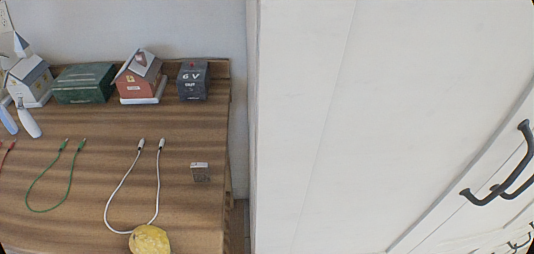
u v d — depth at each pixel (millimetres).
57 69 793
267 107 236
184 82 727
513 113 275
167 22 757
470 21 196
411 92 247
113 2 697
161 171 576
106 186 536
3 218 445
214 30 788
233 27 787
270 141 268
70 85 698
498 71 235
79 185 533
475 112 275
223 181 563
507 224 602
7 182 516
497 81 245
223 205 524
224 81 866
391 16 191
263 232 425
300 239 480
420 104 259
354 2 175
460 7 187
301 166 303
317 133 265
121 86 706
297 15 179
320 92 228
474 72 234
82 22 724
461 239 601
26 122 593
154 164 590
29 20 690
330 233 472
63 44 763
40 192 509
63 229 453
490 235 623
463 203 430
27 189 510
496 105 270
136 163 589
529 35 205
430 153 322
